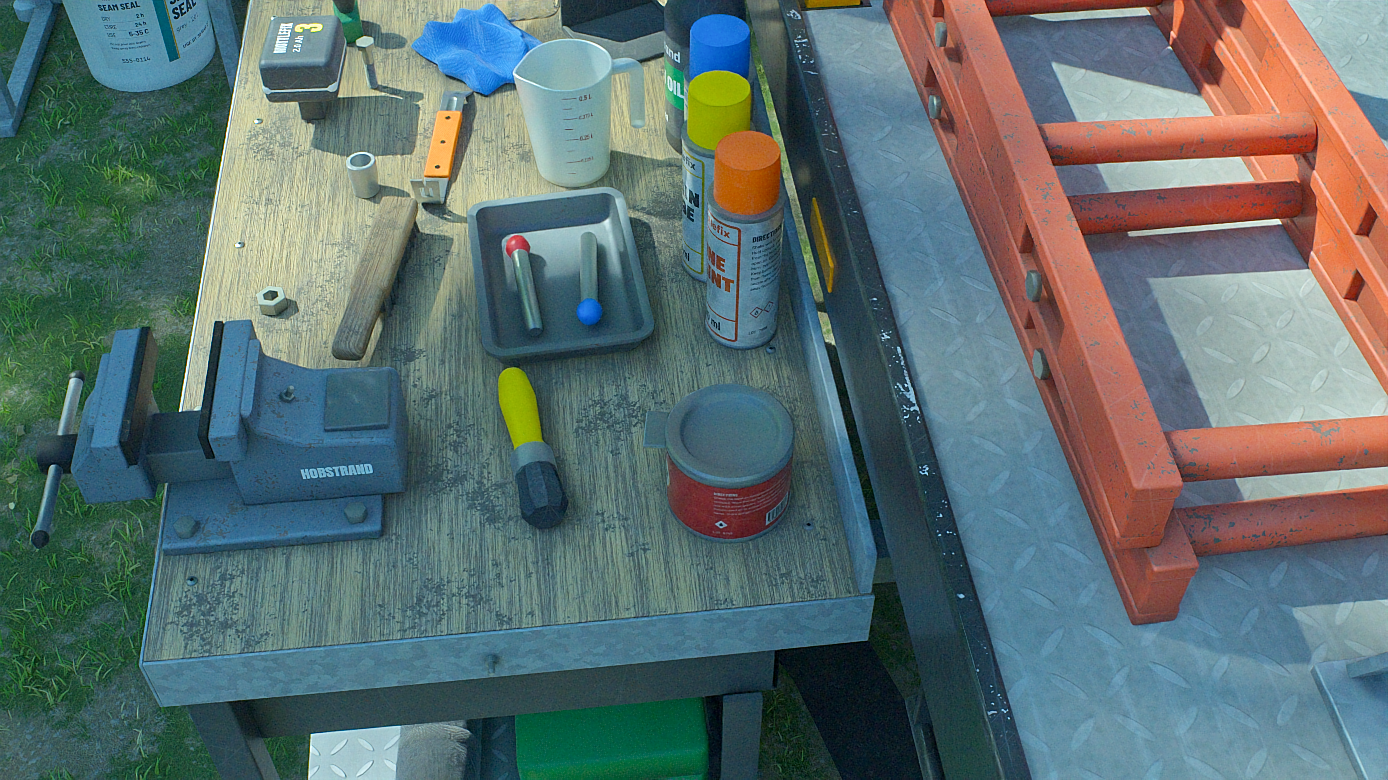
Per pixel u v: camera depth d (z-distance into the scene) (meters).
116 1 2.766
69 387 1.206
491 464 1.222
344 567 1.149
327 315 1.343
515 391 1.238
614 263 1.387
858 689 1.990
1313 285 1.111
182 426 1.161
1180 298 1.101
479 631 1.110
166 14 2.833
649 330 1.288
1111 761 0.835
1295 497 0.912
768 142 1.196
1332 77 1.095
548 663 1.146
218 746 1.203
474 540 1.167
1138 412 0.859
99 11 2.783
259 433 1.111
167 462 1.149
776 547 1.164
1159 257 1.132
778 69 1.390
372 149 1.512
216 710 1.163
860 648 2.035
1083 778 0.828
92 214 2.650
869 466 1.113
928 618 0.958
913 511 0.976
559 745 1.430
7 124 2.812
